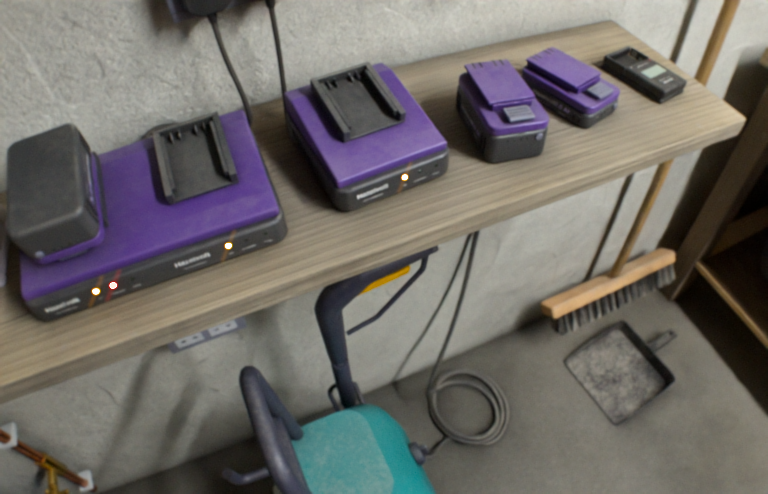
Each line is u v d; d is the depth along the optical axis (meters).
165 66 0.586
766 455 1.309
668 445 1.351
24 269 0.449
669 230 1.590
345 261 0.512
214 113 0.531
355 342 1.247
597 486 1.293
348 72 0.579
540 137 0.573
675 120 0.649
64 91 0.547
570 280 1.520
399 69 0.721
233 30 0.592
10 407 0.885
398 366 1.442
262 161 0.554
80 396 0.955
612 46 0.767
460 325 1.419
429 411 1.443
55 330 0.461
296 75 0.676
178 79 0.606
